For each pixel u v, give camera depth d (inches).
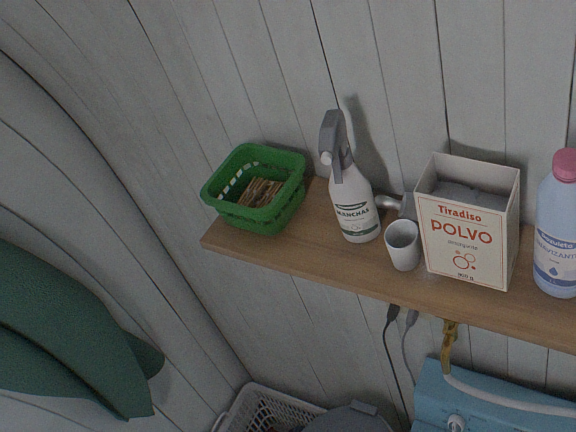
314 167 39.14
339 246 34.77
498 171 29.99
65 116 45.11
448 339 43.27
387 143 34.93
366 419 58.18
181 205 49.69
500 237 28.61
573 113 28.63
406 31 28.61
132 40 36.27
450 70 29.37
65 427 50.56
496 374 51.73
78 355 46.57
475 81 29.33
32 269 41.80
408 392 61.61
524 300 31.46
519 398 47.59
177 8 32.83
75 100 43.49
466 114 31.10
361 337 55.87
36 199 44.37
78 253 47.87
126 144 45.74
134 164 47.61
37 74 42.49
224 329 67.81
